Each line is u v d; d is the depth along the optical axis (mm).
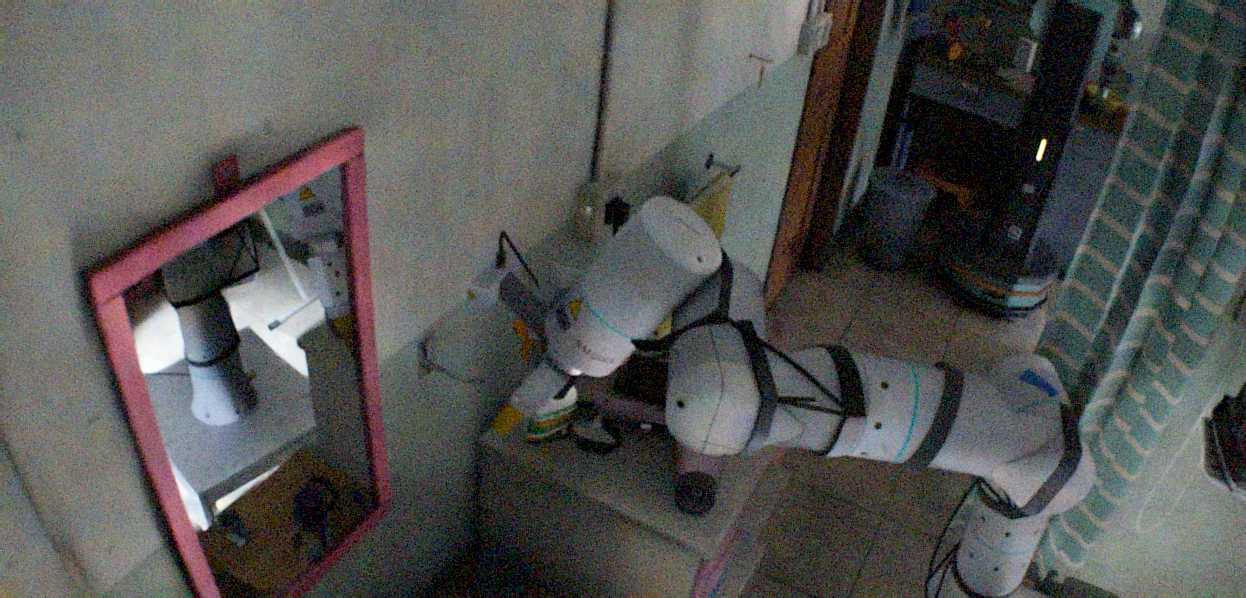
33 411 563
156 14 554
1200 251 1575
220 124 659
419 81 883
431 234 1013
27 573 588
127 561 707
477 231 1105
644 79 1389
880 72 3425
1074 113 3013
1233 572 1946
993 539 997
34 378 557
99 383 624
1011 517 950
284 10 673
